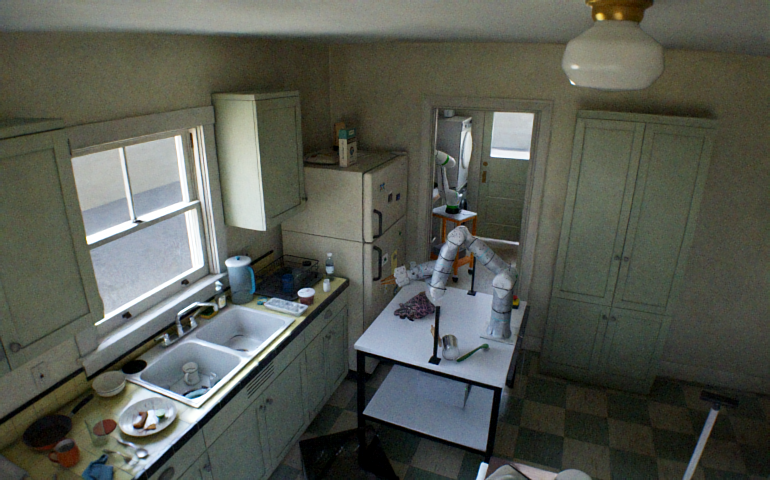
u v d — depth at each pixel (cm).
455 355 264.6
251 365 233.8
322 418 323.7
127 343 230.3
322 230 328.5
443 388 302.2
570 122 331.9
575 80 110.0
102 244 217.1
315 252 337.1
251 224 284.0
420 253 412.1
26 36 163.1
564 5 121.6
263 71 308.1
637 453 287.0
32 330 153.5
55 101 179.7
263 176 271.6
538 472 188.3
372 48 371.0
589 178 307.5
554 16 149.9
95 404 201.7
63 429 184.8
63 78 181.3
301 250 341.5
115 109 207.9
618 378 342.7
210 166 271.1
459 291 346.9
